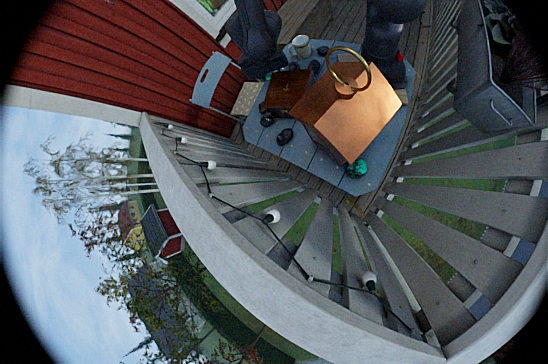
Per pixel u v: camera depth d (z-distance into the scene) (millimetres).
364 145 204
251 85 882
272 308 146
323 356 106
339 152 213
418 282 199
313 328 118
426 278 182
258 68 429
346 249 346
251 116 610
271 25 212
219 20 639
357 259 311
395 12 75
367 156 400
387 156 367
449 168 264
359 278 230
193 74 818
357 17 799
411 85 292
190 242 233
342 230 489
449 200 228
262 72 452
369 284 182
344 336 97
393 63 234
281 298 139
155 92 650
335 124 195
